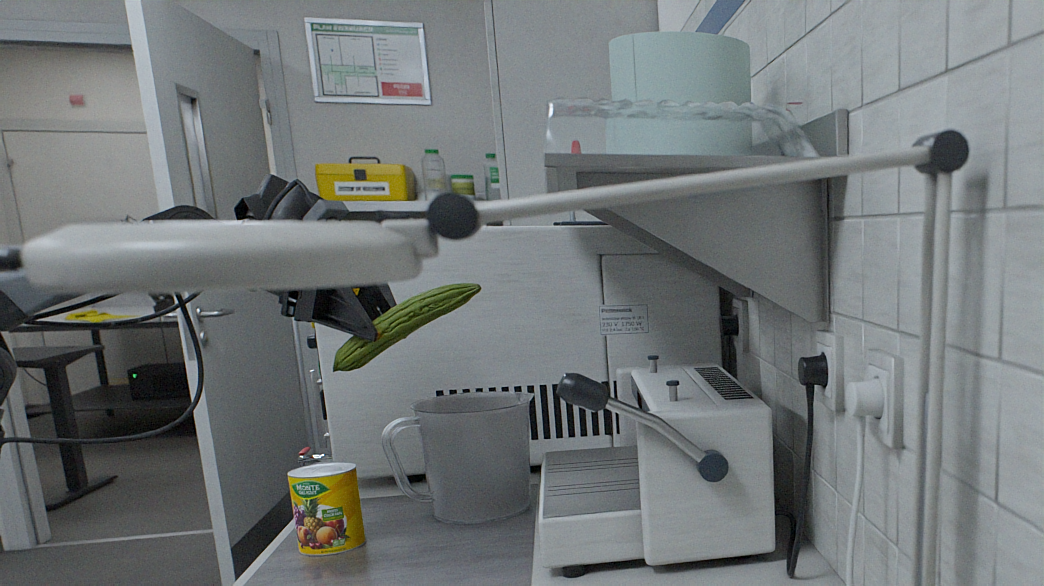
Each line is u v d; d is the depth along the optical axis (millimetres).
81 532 4125
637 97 1065
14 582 3536
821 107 988
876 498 905
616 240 1477
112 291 434
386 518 1294
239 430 3278
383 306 1116
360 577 1072
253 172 3646
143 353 7052
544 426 1504
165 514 4379
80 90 6606
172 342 7092
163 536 4059
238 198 3450
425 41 3956
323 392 1408
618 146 1106
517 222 2370
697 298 1533
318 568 1103
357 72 3901
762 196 979
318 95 3875
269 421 3612
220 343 3159
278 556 1145
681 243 965
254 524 3358
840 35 908
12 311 962
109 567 3686
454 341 1438
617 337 1508
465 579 1063
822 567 1091
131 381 6110
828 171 590
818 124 958
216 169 3246
